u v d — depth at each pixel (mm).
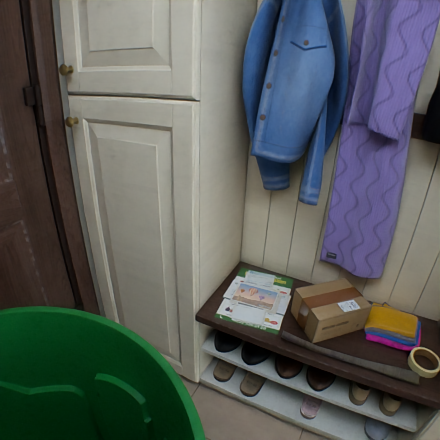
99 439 773
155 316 1148
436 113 681
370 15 647
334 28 739
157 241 971
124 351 564
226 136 901
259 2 844
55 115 898
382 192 845
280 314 1028
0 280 887
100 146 918
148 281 1078
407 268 976
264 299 1089
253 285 1156
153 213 929
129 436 715
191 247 913
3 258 882
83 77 836
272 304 1067
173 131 776
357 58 740
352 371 828
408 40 636
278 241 1172
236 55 825
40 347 614
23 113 822
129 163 891
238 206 1126
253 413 1182
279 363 1059
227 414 1177
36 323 584
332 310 908
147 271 1057
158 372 501
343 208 961
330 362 858
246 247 1252
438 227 876
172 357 1230
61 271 1106
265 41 772
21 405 647
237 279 1190
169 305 1085
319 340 922
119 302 1233
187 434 440
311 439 1081
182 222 889
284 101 810
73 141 1008
